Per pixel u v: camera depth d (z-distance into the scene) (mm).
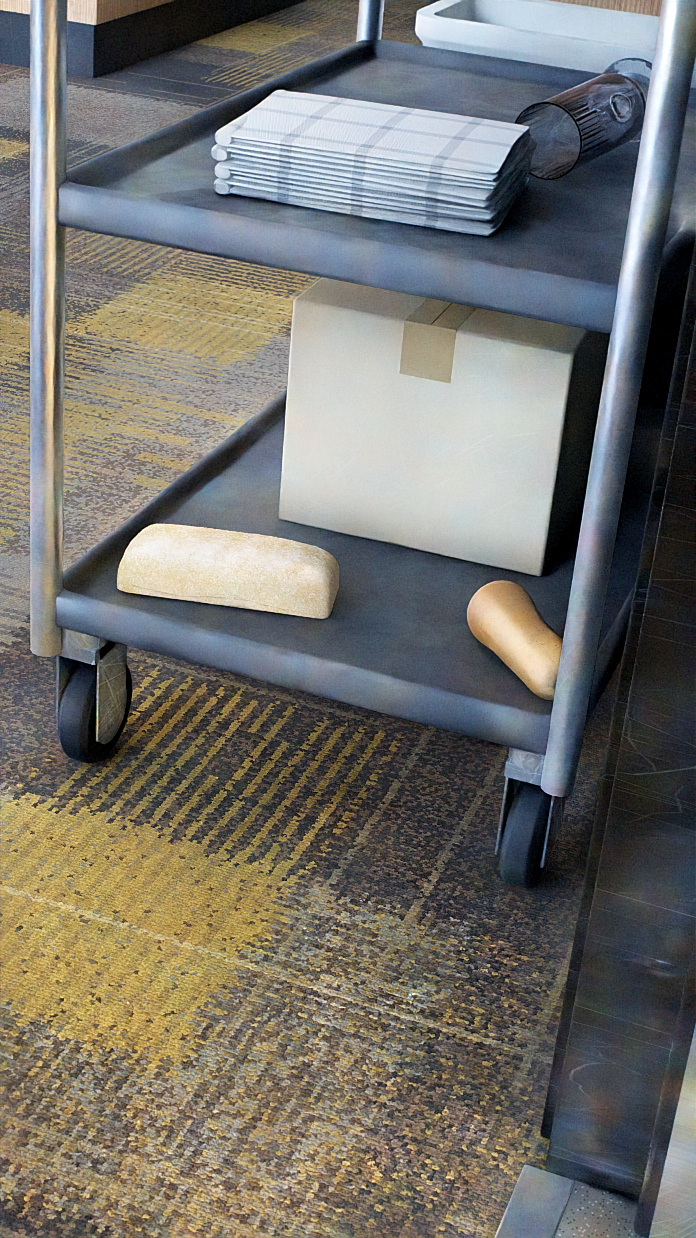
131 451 2290
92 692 1608
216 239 1355
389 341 1635
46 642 1565
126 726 1723
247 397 2481
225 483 1817
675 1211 1175
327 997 1403
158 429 2359
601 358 1742
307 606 1577
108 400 2432
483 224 1419
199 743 1707
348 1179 1240
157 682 1798
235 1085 1311
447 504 1685
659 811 1107
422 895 1527
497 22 2152
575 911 1524
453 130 1485
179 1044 1344
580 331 1633
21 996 1377
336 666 1479
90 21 4030
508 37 1962
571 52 1945
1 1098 1281
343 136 1445
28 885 1497
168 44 4414
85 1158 1238
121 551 1661
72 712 1606
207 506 1766
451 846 1593
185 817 1599
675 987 1157
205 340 2665
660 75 1185
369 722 1764
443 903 1520
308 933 1471
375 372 1652
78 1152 1242
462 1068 1345
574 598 1367
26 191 3269
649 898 1136
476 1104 1313
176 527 1610
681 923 1135
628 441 1306
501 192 1428
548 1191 1242
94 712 1615
